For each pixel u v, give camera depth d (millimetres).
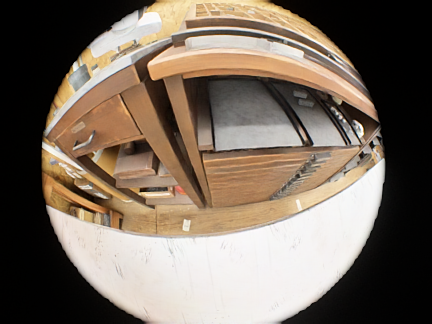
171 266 66
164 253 72
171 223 826
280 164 379
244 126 294
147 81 146
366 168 842
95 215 627
